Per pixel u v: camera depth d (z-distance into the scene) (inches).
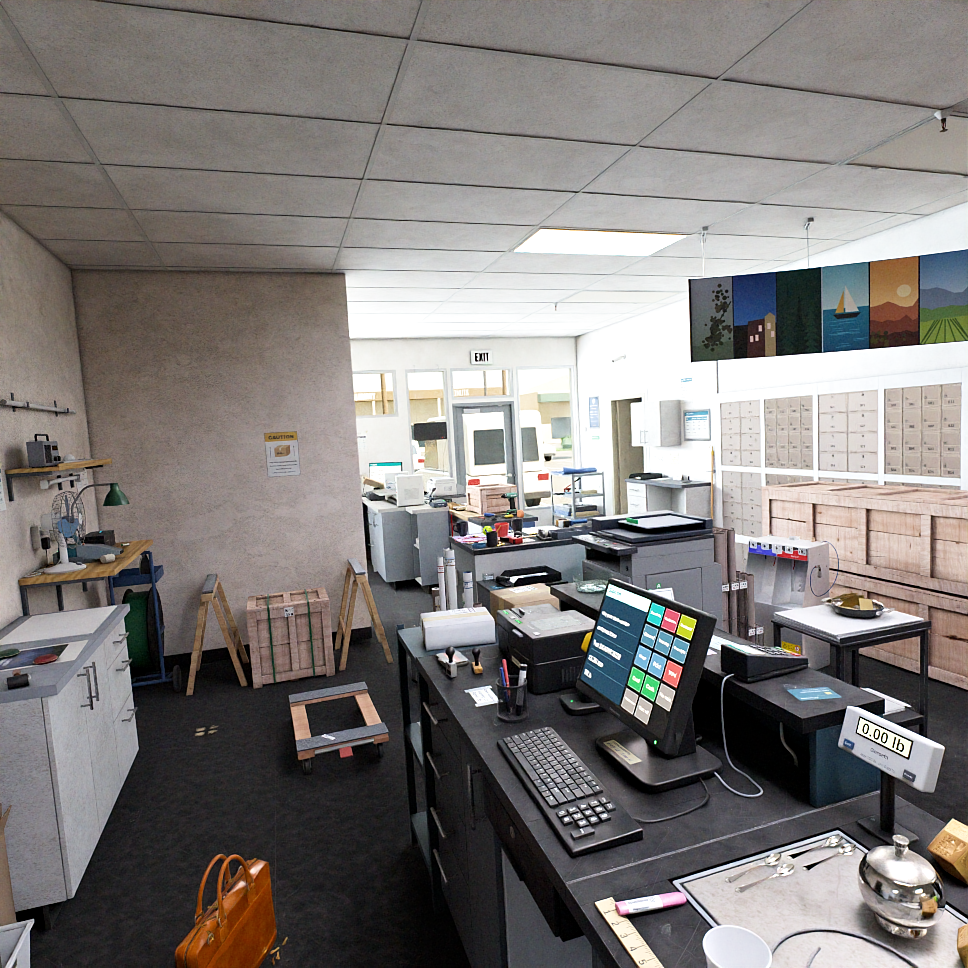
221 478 198.15
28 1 73.28
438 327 321.78
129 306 187.26
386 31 82.93
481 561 170.96
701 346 185.30
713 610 149.17
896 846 36.70
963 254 165.97
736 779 52.94
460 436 368.62
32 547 137.58
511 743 59.63
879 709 49.68
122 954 85.94
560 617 78.11
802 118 114.17
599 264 212.12
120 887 99.25
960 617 149.80
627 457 354.42
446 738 78.89
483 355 365.99
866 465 201.79
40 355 152.27
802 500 188.06
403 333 334.59
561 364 382.85
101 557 142.00
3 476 126.03
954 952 34.87
